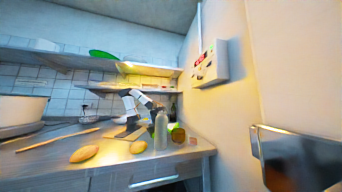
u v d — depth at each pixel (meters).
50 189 0.218
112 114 0.844
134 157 0.266
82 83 0.818
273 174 0.121
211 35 0.420
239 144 0.252
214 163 0.347
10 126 0.392
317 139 0.090
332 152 0.082
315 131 0.102
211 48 0.322
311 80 0.106
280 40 0.136
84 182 0.237
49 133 0.448
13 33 0.742
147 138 0.408
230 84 0.295
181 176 0.307
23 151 0.287
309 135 0.096
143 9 0.905
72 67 0.790
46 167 0.220
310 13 0.110
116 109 0.860
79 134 0.442
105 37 0.942
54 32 0.823
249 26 0.185
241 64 0.261
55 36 0.820
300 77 0.115
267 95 0.147
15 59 0.655
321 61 0.101
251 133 0.179
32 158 0.253
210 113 0.391
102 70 0.853
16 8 0.774
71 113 0.761
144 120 0.695
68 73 0.801
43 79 0.746
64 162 0.239
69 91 0.782
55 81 0.766
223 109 0.318
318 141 0.089
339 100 0.089
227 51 0.313
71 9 0.895
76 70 0.821
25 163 0.233
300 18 0.118
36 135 0.419
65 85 0.781
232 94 0.285
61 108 0.748
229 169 0.279
